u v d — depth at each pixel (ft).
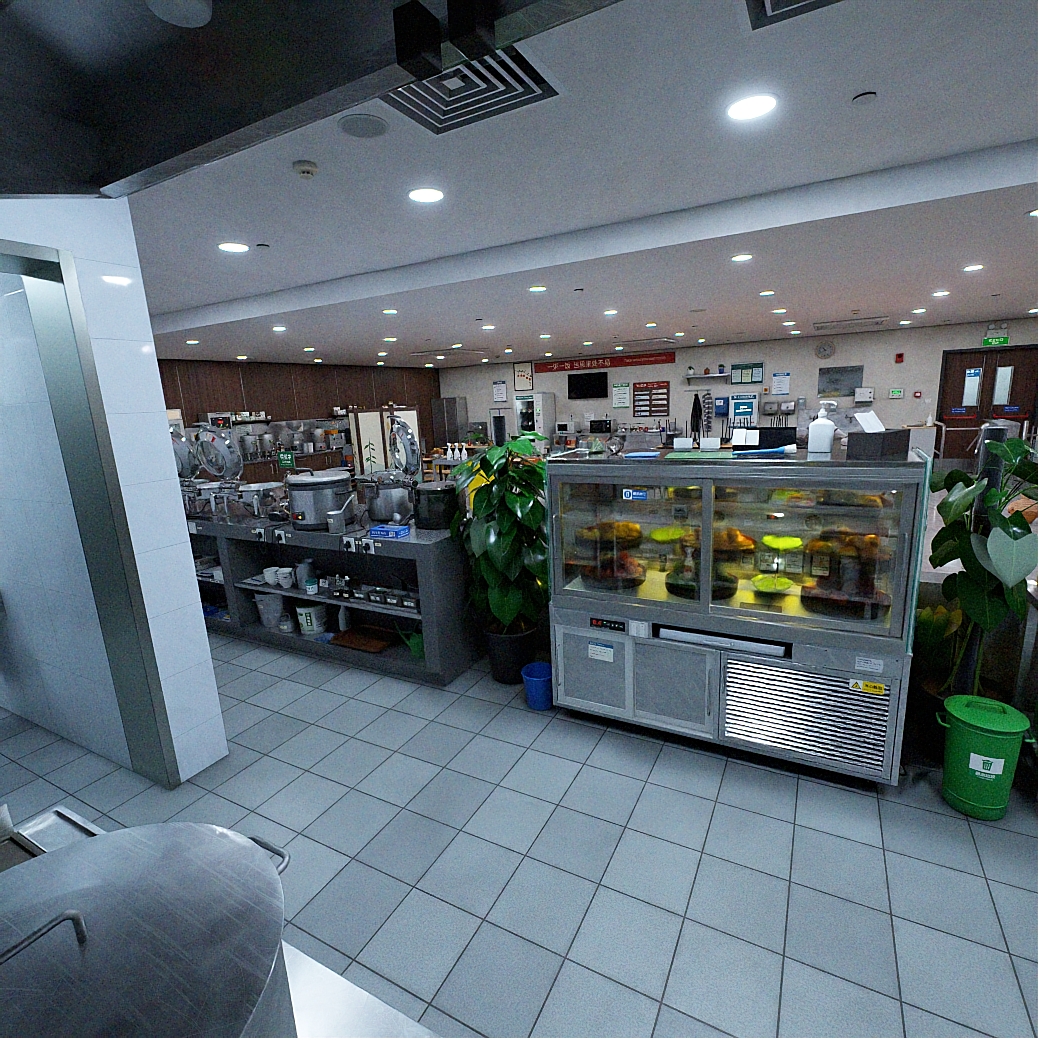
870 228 10.698
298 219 10.374
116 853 2.082
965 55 6.156
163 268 13.335
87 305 7.286
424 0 2.899
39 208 6.791
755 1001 5.237
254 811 8.059
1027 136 8.359
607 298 17.082
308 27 3.264
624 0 5.018
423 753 9.193
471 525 10.401
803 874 6.565
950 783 7.428
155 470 8.149
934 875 6.463
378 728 9.968
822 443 7.871
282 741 9.725
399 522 12.192
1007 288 19.205
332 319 18.430
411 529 11.841
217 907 1.829
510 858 7.007
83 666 9.154
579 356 41.950
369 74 2.959
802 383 35.402
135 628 8.040
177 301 17.288
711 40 5.660
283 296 16.425
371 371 41.156
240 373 32.029
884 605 7.865
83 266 7.222
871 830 7.155
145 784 8.773
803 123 7.571
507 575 10.187
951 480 8.239
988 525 7.632
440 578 10.926
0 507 9.372
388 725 10.046
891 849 6.851
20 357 7.964
